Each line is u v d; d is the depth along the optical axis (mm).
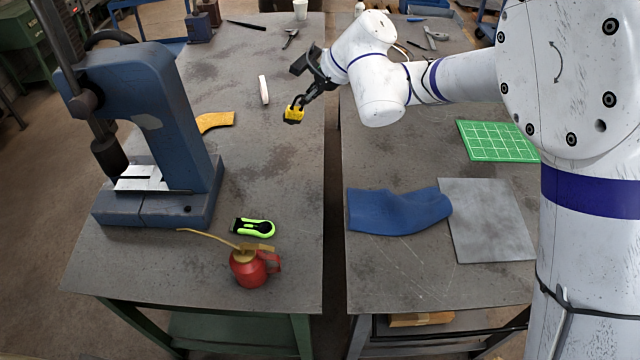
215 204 1008
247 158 1133
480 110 1311
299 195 1028
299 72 851
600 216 187
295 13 1848
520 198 1011
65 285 815
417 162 1115
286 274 860
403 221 932
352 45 732
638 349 186
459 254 885
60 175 2300
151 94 687
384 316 1449
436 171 1089
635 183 166
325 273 1807
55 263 1801
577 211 203
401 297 815
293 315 922
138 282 836
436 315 1364
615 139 156
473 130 1221
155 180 953
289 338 1390
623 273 181
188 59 1604
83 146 2513
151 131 768
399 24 1850
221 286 837
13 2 2833
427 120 1261
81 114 645
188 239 927
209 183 949
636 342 185
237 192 1038
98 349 1484
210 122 1240
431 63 690
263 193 1034
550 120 199
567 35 166
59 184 2238
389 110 690
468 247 898
